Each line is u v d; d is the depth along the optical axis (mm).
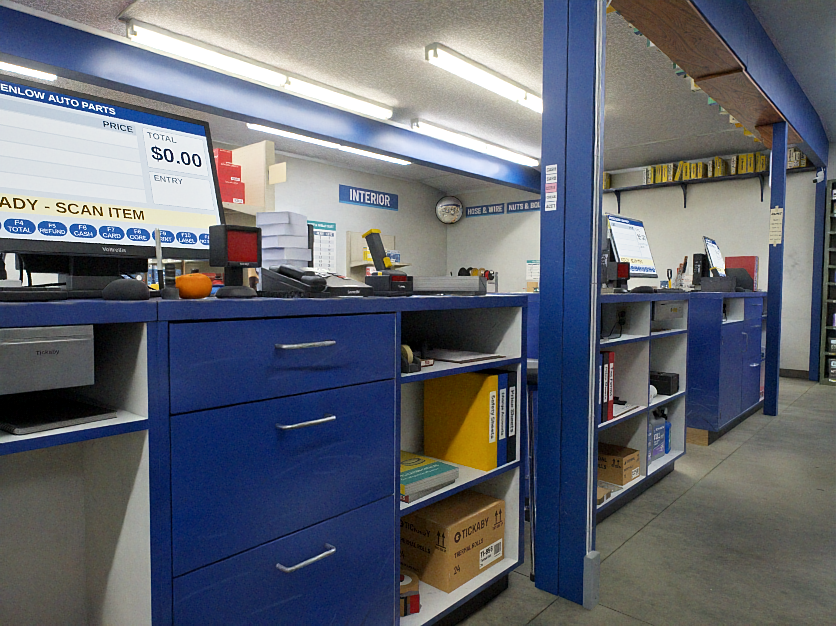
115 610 1106
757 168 6669
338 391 1298
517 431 1897
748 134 5033
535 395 2493
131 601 1053
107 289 1000
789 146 6610
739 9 3371
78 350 897
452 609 1646
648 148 7081
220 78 4604
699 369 3778
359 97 5243
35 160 1062
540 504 1958
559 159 1871
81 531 1200
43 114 1093
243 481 1124
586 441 1843
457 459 1854
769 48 4000
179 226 1238
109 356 1086
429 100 5375
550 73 1883
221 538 1092
